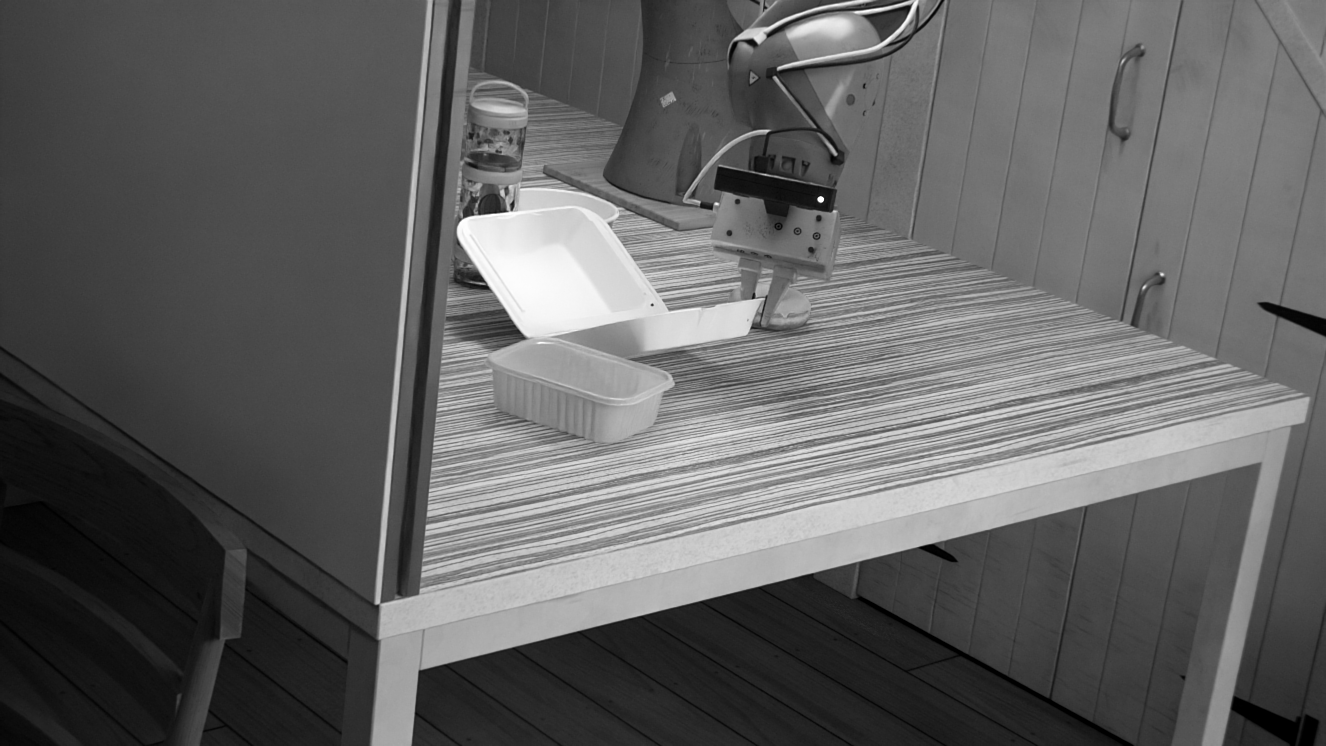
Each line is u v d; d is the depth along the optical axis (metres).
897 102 3.984
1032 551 3.886
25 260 2.369
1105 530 3.765
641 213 3.197
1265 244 3.472
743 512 2.246
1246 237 3.495
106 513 2.149
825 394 2.595
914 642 4.077
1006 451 2.490
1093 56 3.667
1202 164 3.539
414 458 1.945
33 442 2.204
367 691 2.016
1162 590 3.694
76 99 2.246
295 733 3.523
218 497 2.147
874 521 2.345
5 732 2.217
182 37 2.083
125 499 2.122
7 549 2.235
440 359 1.923
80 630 2.153
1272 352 3.486
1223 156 3.508
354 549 1.974
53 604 2.179
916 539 2.414
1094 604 3.801
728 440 2.424
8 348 2.423
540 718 3.657
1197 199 3.553
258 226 2.026
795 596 4.201
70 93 2.253
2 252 2.406
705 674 3.867
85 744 3.420
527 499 2.214
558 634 2.126
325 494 1.998
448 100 1.849
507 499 2.209
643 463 2.336
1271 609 3.544
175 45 2.094
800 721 3.749
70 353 2.320
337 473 1.979
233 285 2.069
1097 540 3.780
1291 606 3.516
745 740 3.667
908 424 2.534
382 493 1.931
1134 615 3.742
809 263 2.542
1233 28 3.467
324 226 1.948
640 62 4.474
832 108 2.556
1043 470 2.498
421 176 1.851
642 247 3.055
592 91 4.591
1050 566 3.861
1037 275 3.806
